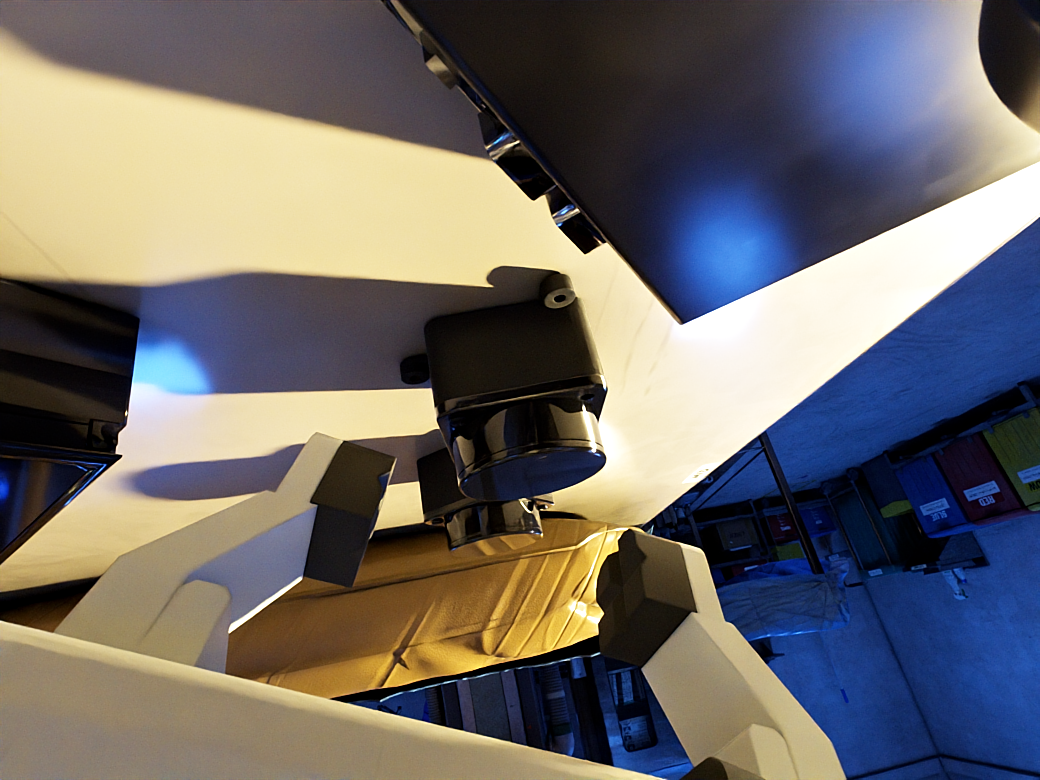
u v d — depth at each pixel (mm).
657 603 88
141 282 98
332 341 126
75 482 97
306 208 90
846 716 4705
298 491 81
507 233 105
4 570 234
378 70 72
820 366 198
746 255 72
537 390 116
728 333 161
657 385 186
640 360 166
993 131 60
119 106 70
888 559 4310
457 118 81
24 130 71
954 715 4433
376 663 269
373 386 149
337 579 90
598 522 327
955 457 3681
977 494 3563
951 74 52
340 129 79
